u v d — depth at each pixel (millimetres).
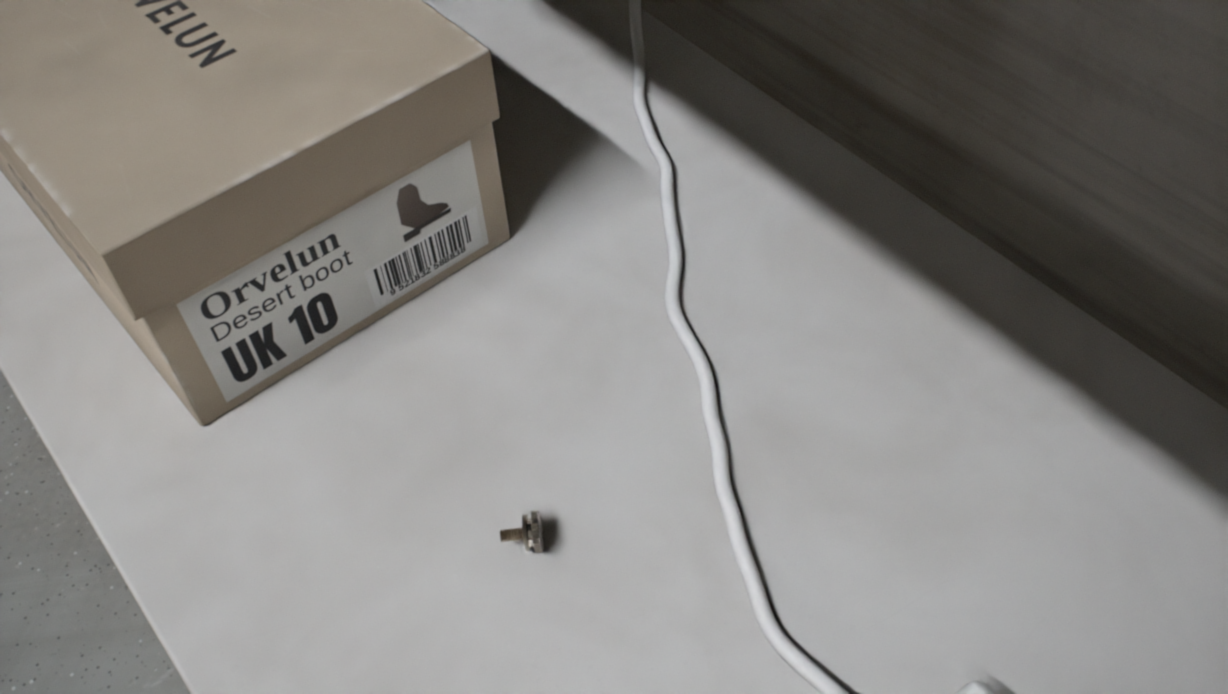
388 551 449
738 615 426
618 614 428
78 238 429
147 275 422
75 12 499
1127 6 502
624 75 633
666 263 541
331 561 447
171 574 446
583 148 596
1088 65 534
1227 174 506
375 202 481
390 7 492
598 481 466
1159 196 541
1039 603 425
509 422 486
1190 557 434
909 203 561
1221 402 575
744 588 433
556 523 454
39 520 746
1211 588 426
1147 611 421
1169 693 401
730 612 427
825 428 478
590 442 478
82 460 482
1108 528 443
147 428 491
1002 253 645
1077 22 527
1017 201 615
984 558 437
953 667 410
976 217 647
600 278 537
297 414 493
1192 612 420
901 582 432
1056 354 498
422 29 481
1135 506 449
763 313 519
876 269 534
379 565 445
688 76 630
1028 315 513
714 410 478
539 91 627
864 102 673
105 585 714
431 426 486
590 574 439
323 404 496
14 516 748
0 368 517
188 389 471
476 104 483
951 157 638
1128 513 447
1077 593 427
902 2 608
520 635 424
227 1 500
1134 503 450
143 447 485
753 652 417
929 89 625
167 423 492
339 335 513
